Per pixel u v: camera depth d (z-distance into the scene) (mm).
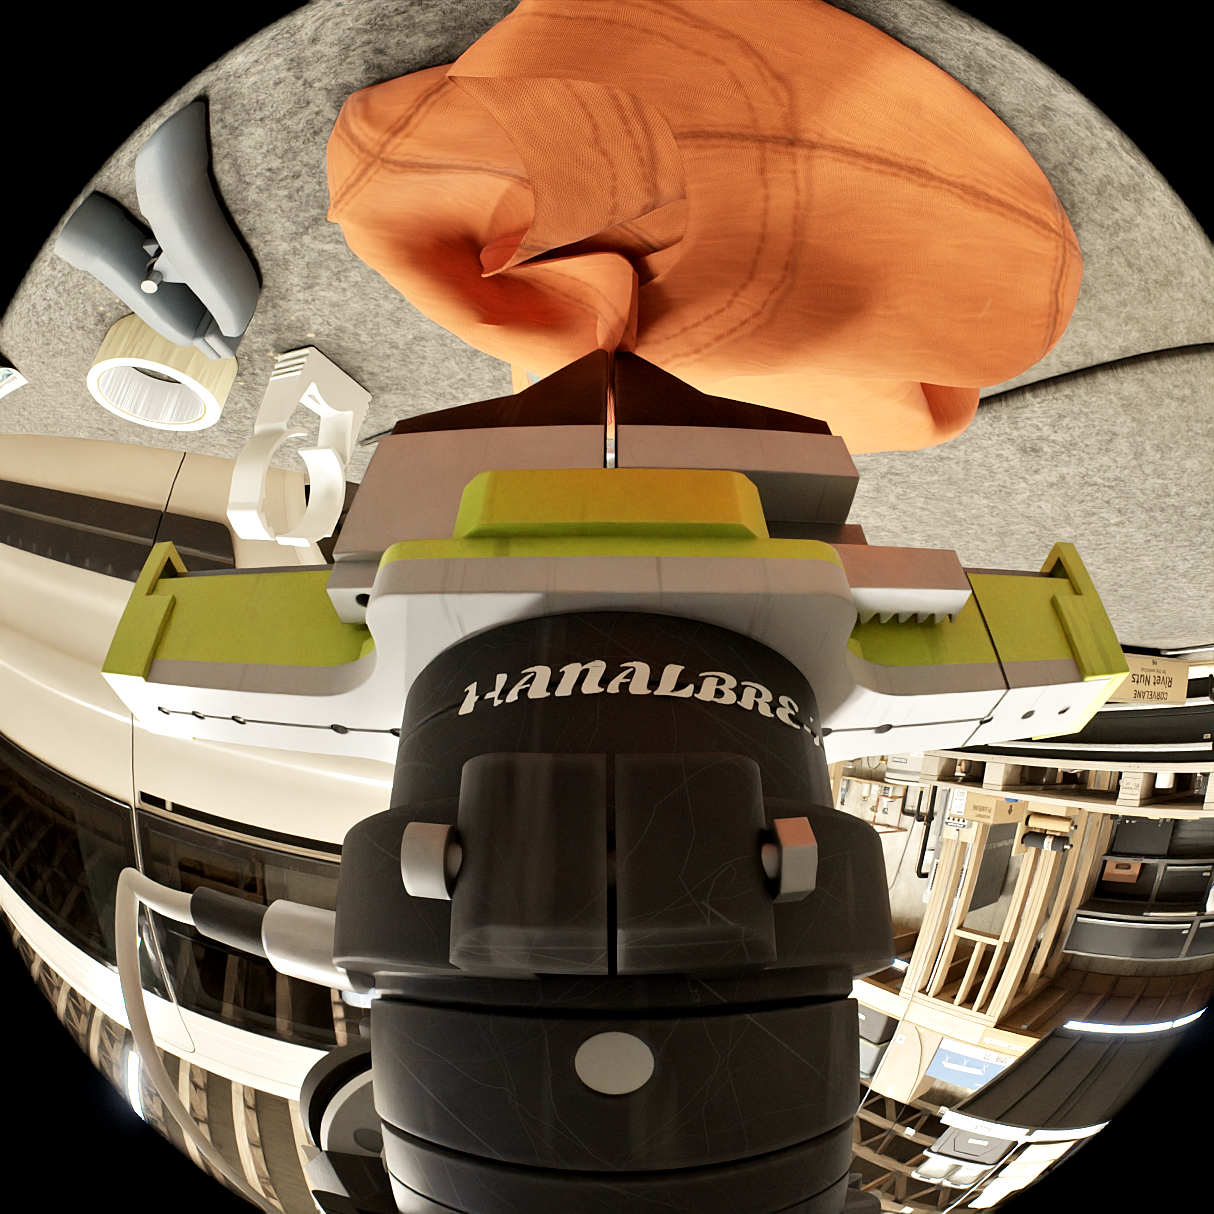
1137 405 138
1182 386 109
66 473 1031
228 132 74
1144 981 2009
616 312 138
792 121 76
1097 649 85
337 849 1408
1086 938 2531
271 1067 1227
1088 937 2518
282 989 2203
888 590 82
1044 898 2521
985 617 91
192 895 60
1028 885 2682
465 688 64
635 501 70
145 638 82
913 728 90
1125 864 2682
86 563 1069
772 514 100
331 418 262
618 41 55
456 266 130
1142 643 491
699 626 67
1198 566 235
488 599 65
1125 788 1380
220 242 120
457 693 65
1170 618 357
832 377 143
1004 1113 1263
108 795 1075
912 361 110
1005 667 85
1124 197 55
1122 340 117
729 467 93
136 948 51
